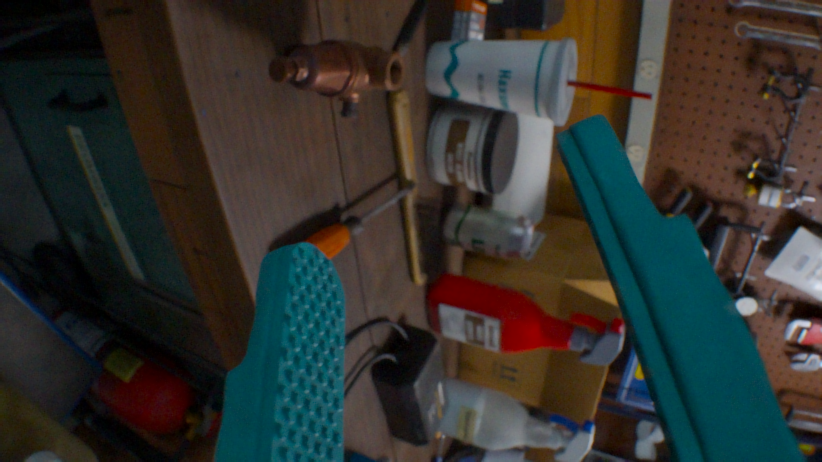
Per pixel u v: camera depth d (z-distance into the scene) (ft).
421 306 2.368
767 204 2.641
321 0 1.257
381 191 1.784
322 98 1.363
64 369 2.271
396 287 2.068
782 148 2.521
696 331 0.210
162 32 0.894
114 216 2.421
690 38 2.468
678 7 2.411
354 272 1.728
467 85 1.824
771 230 2.797
